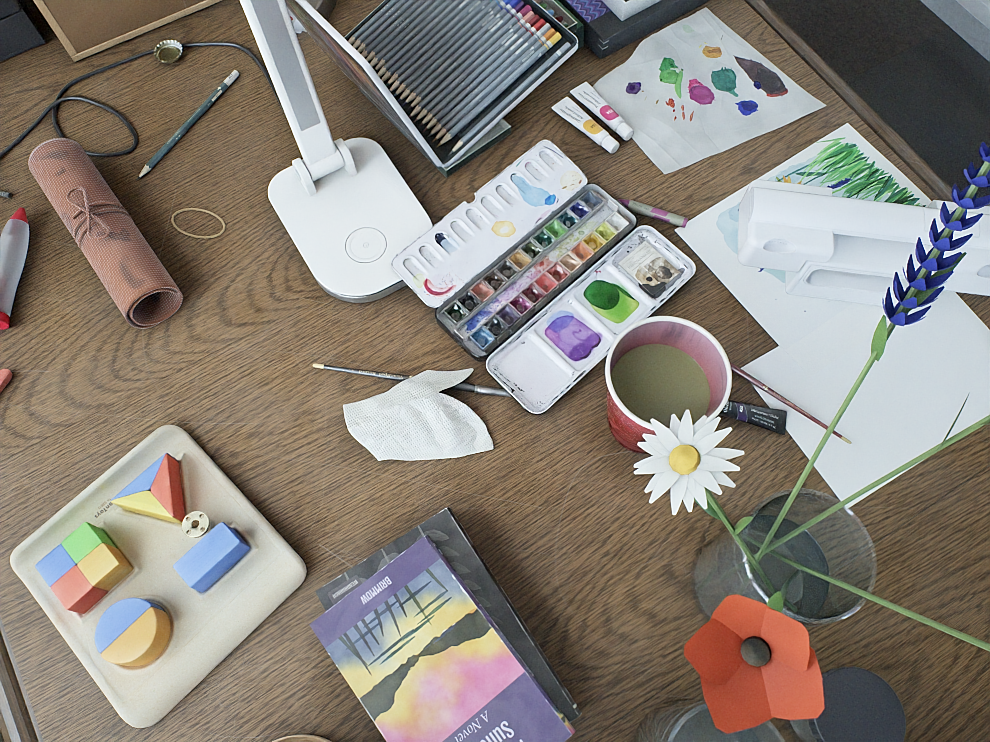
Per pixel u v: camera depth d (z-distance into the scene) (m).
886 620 0.638
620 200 0.786
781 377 0.720
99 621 0.602
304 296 0.754
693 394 0.631
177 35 0.882
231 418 0.707
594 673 0.623
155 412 0.709
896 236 0.677
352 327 0.741
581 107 0.841
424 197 0.797
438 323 0.734
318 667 0.625
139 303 0.745
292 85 0.684
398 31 0.833
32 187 0.804
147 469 0.654
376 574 0.594
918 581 0.650
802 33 1.883
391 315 0.746
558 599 0.645
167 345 0.735
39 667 0.626
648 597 0.646
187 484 0.672
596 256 0.760
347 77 0.858
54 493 0.681
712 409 0.610
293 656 0.629
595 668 0.625
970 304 0.749
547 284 0.752
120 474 0.672
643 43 0.873
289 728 0.608
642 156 0.816
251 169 0.811
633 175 0.807
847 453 0.692
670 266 0.758
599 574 0.653
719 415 0.706
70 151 0.763
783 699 0.329
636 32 0.865
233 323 0.743
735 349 0.731
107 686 0.604
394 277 0.740
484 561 0.625
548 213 0.771
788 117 0.832
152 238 0.780
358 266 0.744
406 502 0.677
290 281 0.760
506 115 0.837
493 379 0.720
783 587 0.546
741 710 0.332
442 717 0.555
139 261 0.713
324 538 0.665
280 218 0.766
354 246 0.754
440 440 0.690
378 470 0.688
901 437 0.697
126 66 0.865
